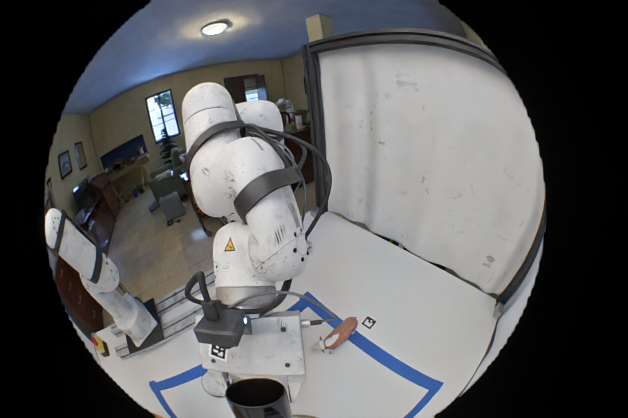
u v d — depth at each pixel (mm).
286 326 182
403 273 531
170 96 3639
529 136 106
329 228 774
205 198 203
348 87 520
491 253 332
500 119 198
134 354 295
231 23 1714
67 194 1196
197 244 1915
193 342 398
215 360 162
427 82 325
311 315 470
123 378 172
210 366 158
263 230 176
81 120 1628
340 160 709
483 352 173
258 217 176
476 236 376
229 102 227
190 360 345
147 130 3575
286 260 183
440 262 515
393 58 358
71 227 152
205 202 207
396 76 386
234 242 201
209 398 251
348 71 486
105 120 2562
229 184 184
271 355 168
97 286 218
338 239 714
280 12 1630
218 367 158
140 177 3885
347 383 289
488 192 310
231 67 4274
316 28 1945
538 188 117
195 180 205
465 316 326
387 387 251
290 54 4483
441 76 281
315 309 484
